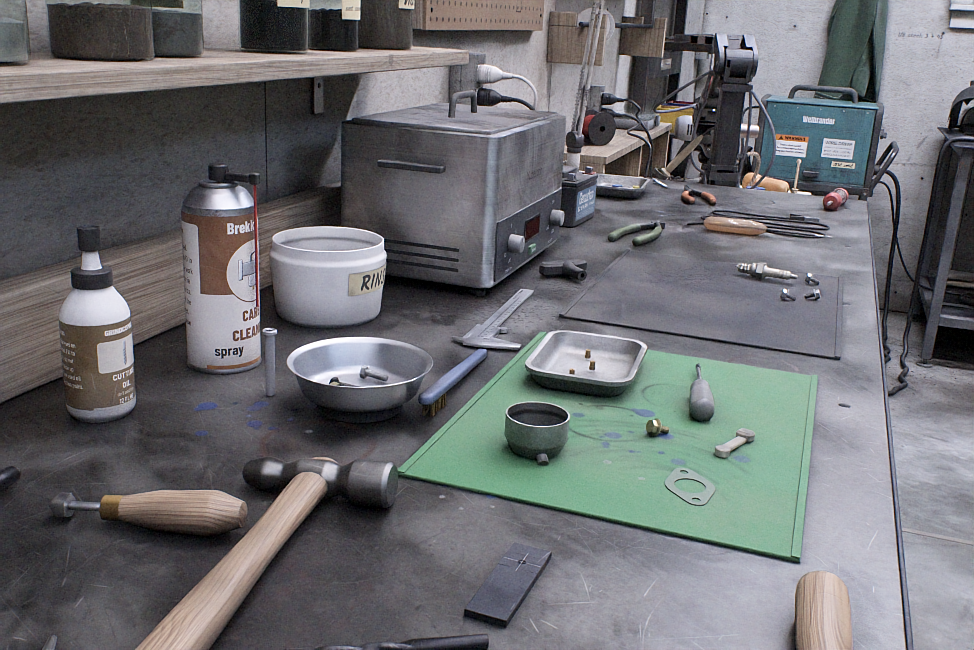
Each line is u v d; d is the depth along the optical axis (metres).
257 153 1.152
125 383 0.762
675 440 0.777
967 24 4.045
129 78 0.709
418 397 0.843
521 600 0.554
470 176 1.099
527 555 0.597
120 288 0.896
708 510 0.668
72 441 0.726
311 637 0.517
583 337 0.963
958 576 2.312
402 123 1.123
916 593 2.232
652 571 0.596
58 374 0.838
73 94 0.660
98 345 0.738
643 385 0.890
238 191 0.843
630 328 1.062
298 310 1.004
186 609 0.495
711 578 0.592
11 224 0.818
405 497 0.670
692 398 0.821
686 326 1.070
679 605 0.563
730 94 2.159
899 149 4.277
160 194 0.995
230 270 0.844
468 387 0.871
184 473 0.687
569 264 1.244
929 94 4.178
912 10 4.114
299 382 0.781
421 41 1.545
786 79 4.357
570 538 0.629
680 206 1.782
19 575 0.557
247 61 0.848
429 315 1.070
